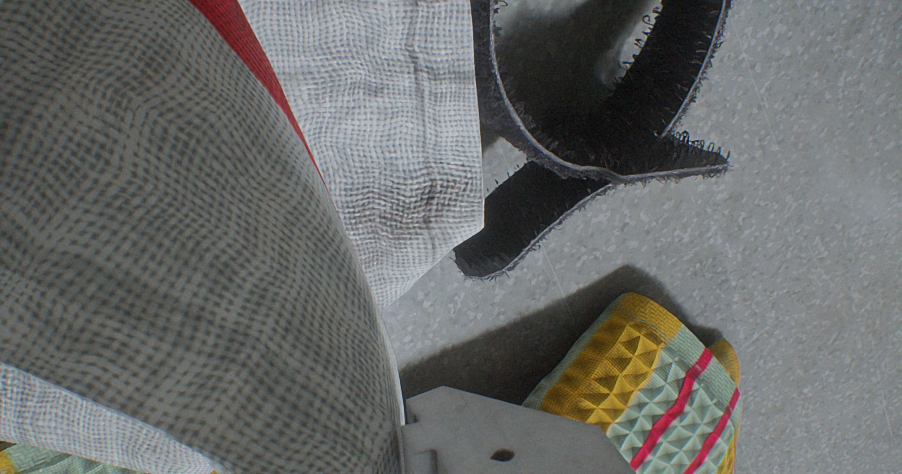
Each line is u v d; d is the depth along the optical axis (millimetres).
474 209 214
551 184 225
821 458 350
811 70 264
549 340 273
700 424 276
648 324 267
